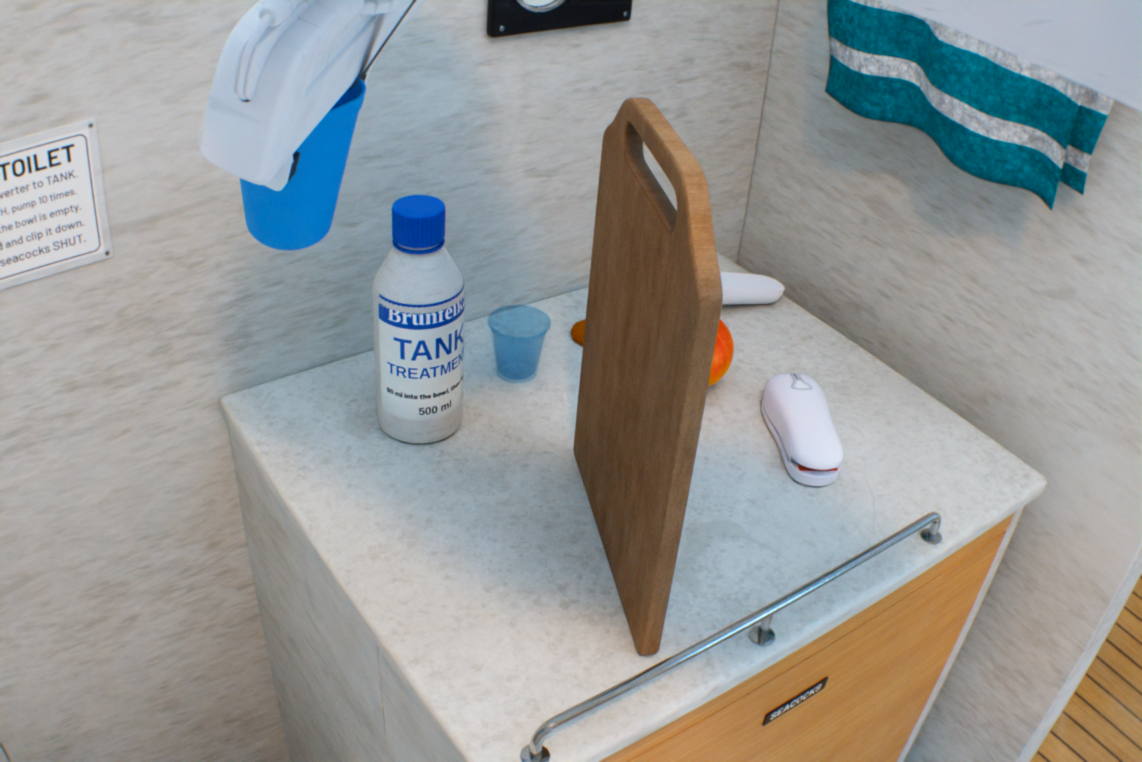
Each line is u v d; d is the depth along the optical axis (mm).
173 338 856
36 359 784
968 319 979
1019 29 176
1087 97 752
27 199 711
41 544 872
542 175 1000
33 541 865
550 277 1076
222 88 415
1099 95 744
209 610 1036
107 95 712
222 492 971
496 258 1022
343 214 895
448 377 849
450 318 818
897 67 865
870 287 1076
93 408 841
